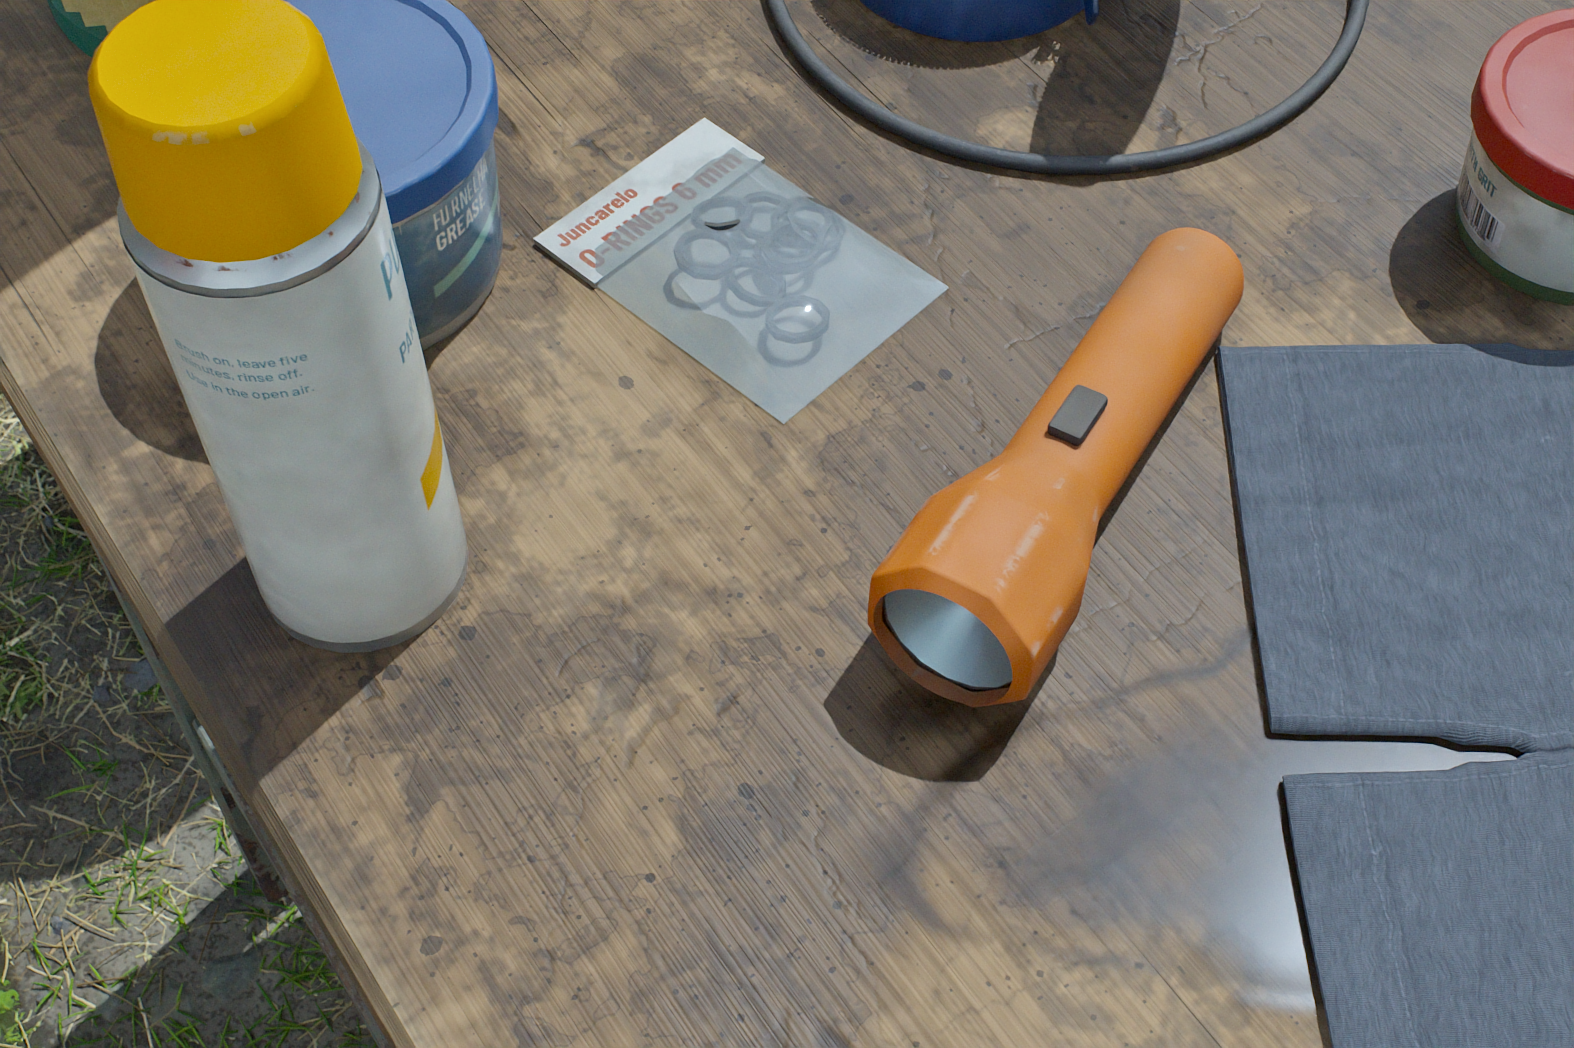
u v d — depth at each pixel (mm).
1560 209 677
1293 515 650
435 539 607
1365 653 617
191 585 640
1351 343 701
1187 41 797
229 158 470
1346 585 633
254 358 515
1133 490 662
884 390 688
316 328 514
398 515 584
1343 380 684
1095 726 608
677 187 743
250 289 496
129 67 477
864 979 559
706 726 608
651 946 565
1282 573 635
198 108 468
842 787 595
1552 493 655
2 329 705
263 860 1454
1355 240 731
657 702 613
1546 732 600
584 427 679
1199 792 594
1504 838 579
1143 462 669
